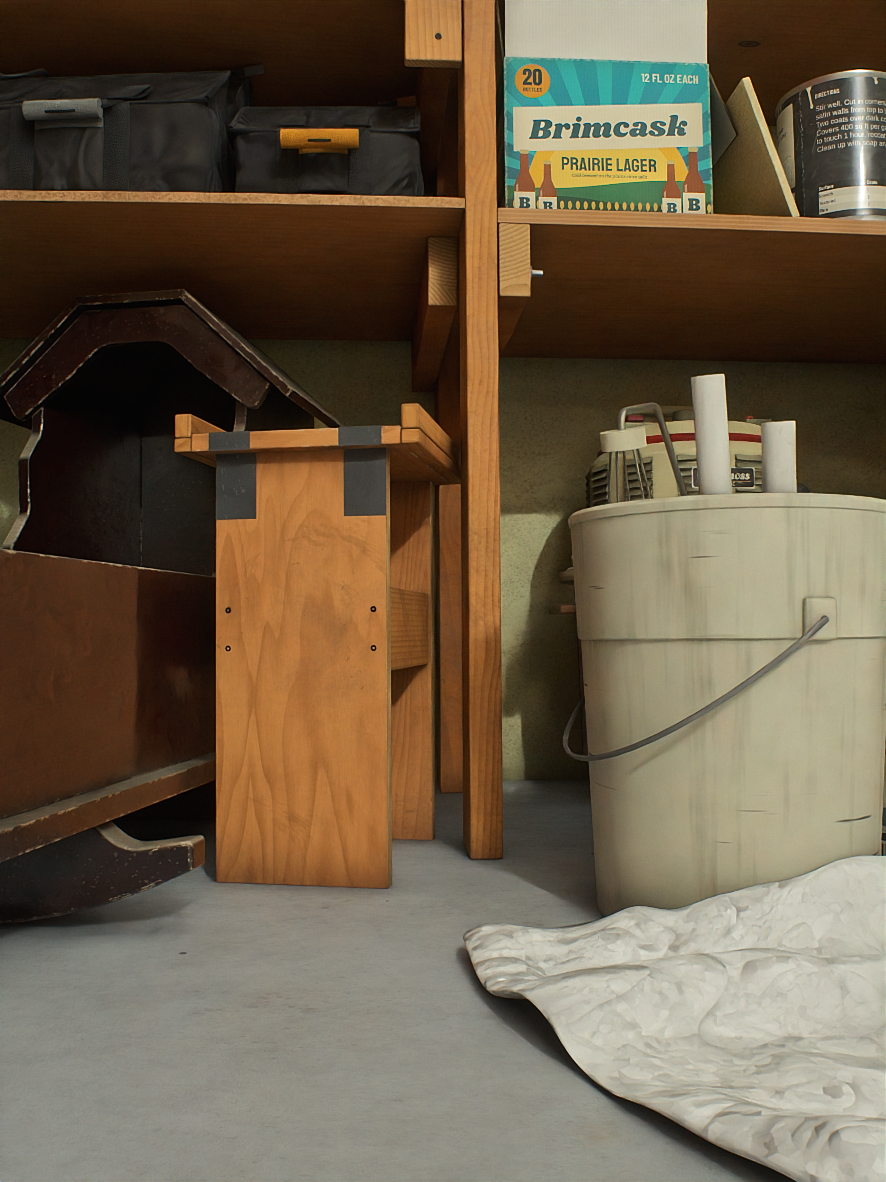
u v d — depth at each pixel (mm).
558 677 1832
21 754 809
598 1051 626
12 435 1777
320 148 1216
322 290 1518
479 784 1195
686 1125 520
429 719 1314
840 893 822
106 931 910
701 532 847
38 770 833
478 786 1195
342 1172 500
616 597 899
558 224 1233
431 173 1719
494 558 1207
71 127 1238
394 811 1316
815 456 1886
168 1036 672
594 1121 552
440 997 745
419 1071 618
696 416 851
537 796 1643
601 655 926
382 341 1833
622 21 1308
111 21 1418
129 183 1243
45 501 1385
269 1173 499
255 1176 496
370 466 1081
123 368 1552
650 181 1304
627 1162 508
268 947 865
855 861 852
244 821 1089
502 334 1381
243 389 1326
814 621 834
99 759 936
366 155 1253
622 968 697
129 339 1352
